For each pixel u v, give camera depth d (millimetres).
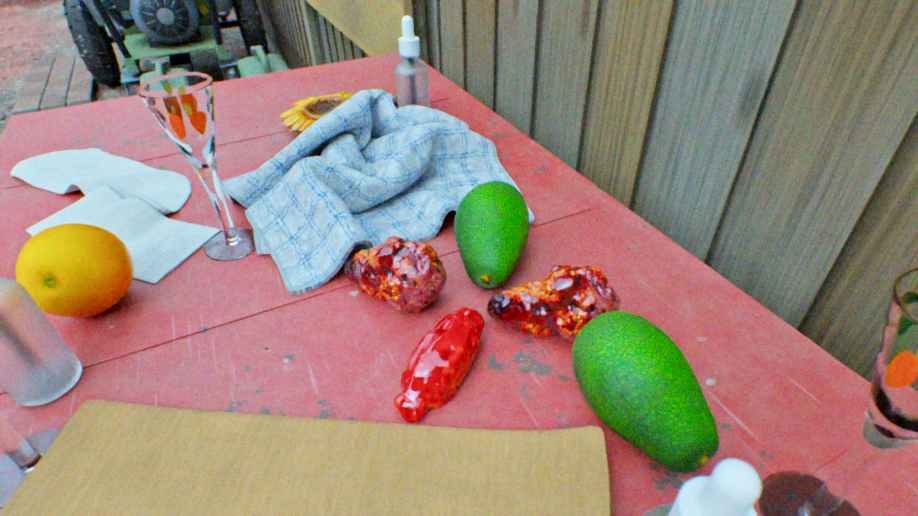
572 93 602
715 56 420
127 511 249
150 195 488
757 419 286
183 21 2028
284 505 250
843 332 391
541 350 329
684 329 341
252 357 330
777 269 423
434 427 282
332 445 275
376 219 444
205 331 349
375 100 508
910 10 296
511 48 698
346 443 275
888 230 343
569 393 302
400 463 266
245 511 248
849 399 295
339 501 251
